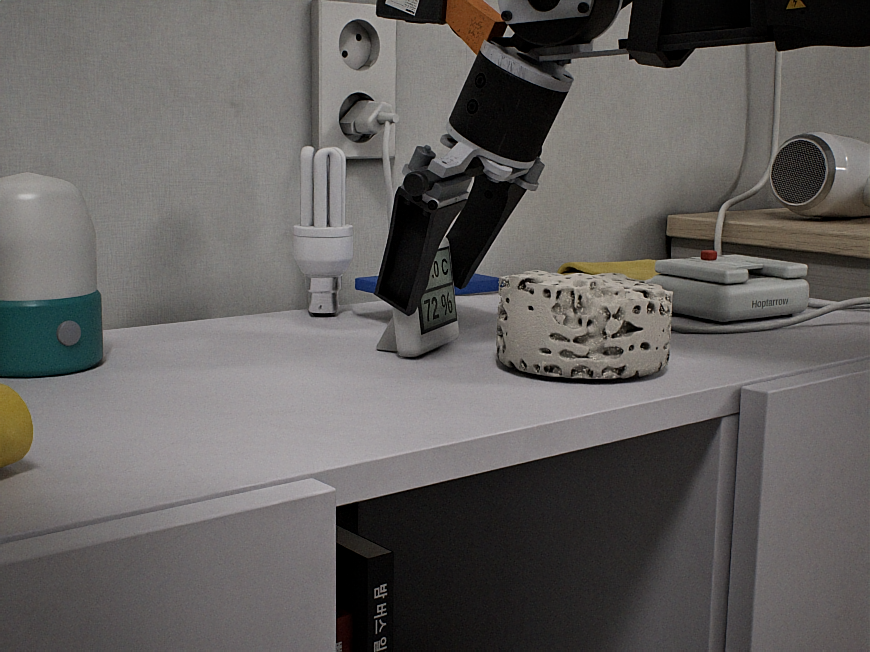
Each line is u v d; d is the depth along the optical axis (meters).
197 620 0.434
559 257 1.114
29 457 0.495
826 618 0.715
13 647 0.390
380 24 0.933
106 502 0.439
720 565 0.674
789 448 0.663
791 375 0.690
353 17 0.916
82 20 0.794
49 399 0.595
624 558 0.723
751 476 0.656
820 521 0.695
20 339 0.634
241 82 0.876
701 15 0.590
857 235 1.024
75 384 0.629
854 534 0.722
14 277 0.630
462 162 0.650
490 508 0.818
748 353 0.740
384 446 0.520
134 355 0.707
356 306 0.901
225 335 0.775
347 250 0.838
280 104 0.900
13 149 0.778
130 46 0.818
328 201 0.850
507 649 0.818
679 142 1.199
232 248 0.892
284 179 0.912
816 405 0.675
